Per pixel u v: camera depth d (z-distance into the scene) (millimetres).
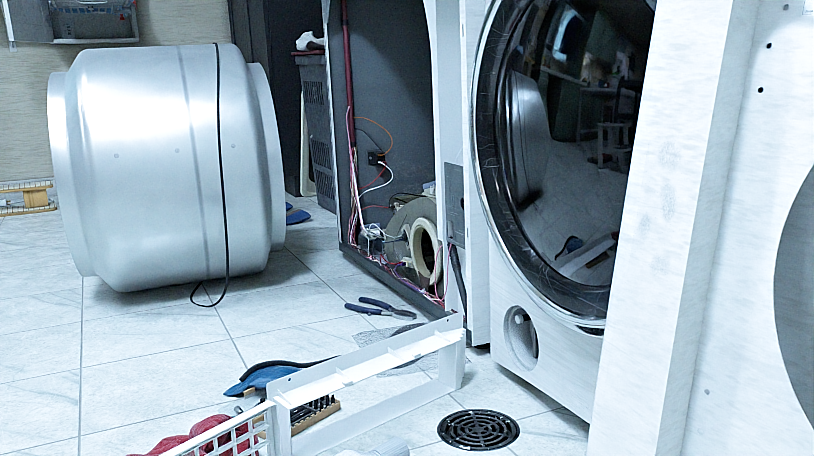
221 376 1401
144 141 1647
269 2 2994
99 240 1672
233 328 1651
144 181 1649
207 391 1340
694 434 700
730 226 676
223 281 2012
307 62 2726
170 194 1673
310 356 1475
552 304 1033
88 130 1618
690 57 667
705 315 694
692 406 703
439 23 1398
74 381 1412
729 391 673
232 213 1740
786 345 756
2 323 1758
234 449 993
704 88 654
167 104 1684
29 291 2003
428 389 1296
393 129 2168
